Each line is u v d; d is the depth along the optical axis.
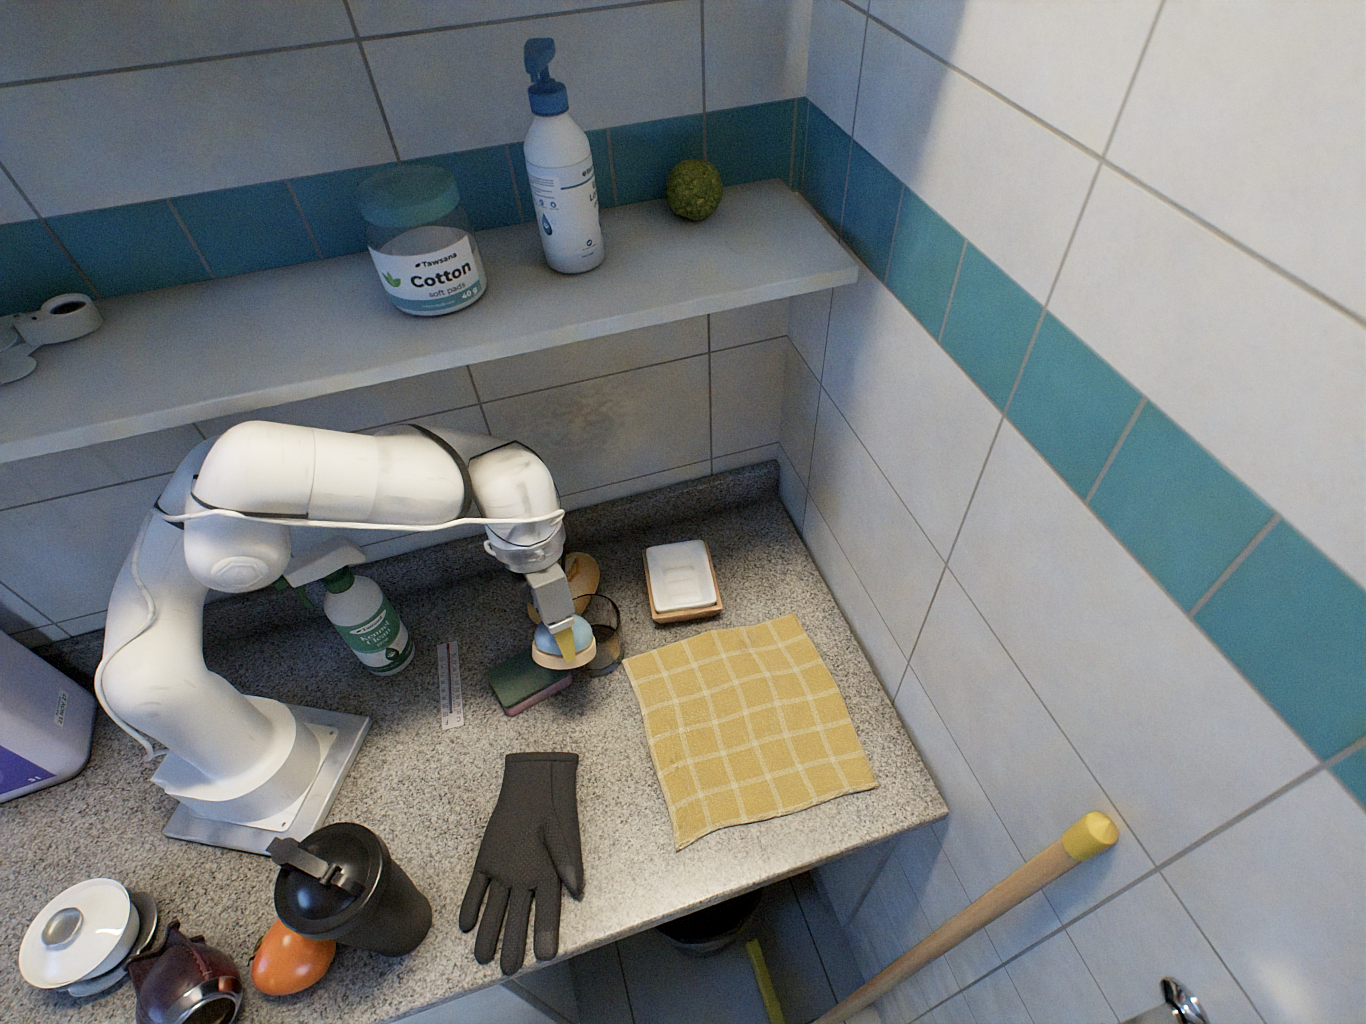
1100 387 0.477
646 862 0.839
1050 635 0.598
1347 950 0.410
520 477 0.707
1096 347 0.471
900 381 0.726
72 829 0.881
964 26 0.511
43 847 0.868
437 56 0.637
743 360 0.998
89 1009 0.760
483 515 0.729
